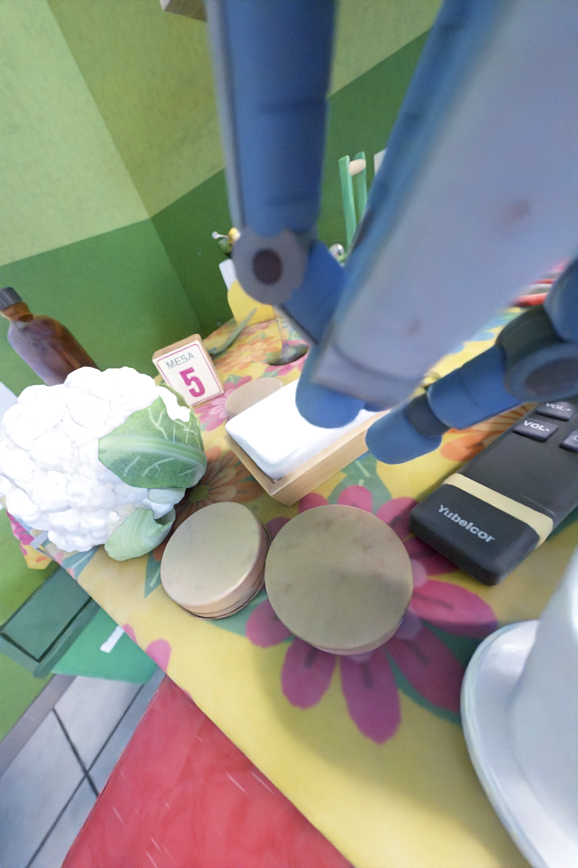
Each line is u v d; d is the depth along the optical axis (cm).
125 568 22.1
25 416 17.5
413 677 11.9
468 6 5.9
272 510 21.3
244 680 13.9
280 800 29.4
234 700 13.5
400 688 11.8
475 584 13.6
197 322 114.4
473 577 13.5
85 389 19.7
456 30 6.1
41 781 75.3
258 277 7.6
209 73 60.8
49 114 69.1
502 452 15.9
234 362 48.4
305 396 8.7
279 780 11.1
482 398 8.7
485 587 13.3
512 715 9.3
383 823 9.5
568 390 7.7
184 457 20.3
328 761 11.0
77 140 74.4
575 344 6.7
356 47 49.1
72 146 73.7
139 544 19.2
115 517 19.7
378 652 12.9
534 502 13.3
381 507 18.3
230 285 59.7
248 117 5.2
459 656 11.9
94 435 18.3
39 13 65.3
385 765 10.4
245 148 5.6
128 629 18.2
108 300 85.8
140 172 83.6
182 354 35.6
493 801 8.6
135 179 85.9
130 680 78.6
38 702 84.4
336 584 13.7
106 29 64.2
